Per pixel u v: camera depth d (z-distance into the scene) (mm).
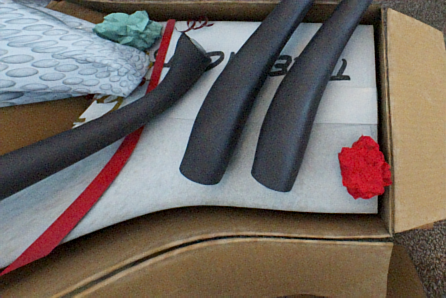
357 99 323
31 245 282
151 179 291
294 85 275
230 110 270
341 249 239
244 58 286
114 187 292
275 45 297
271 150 249
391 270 518
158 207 281
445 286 595
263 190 285
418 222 258
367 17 370
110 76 300
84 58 276
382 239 625
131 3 348
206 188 285
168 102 304
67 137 268
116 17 316
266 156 248
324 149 302
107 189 292
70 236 283
